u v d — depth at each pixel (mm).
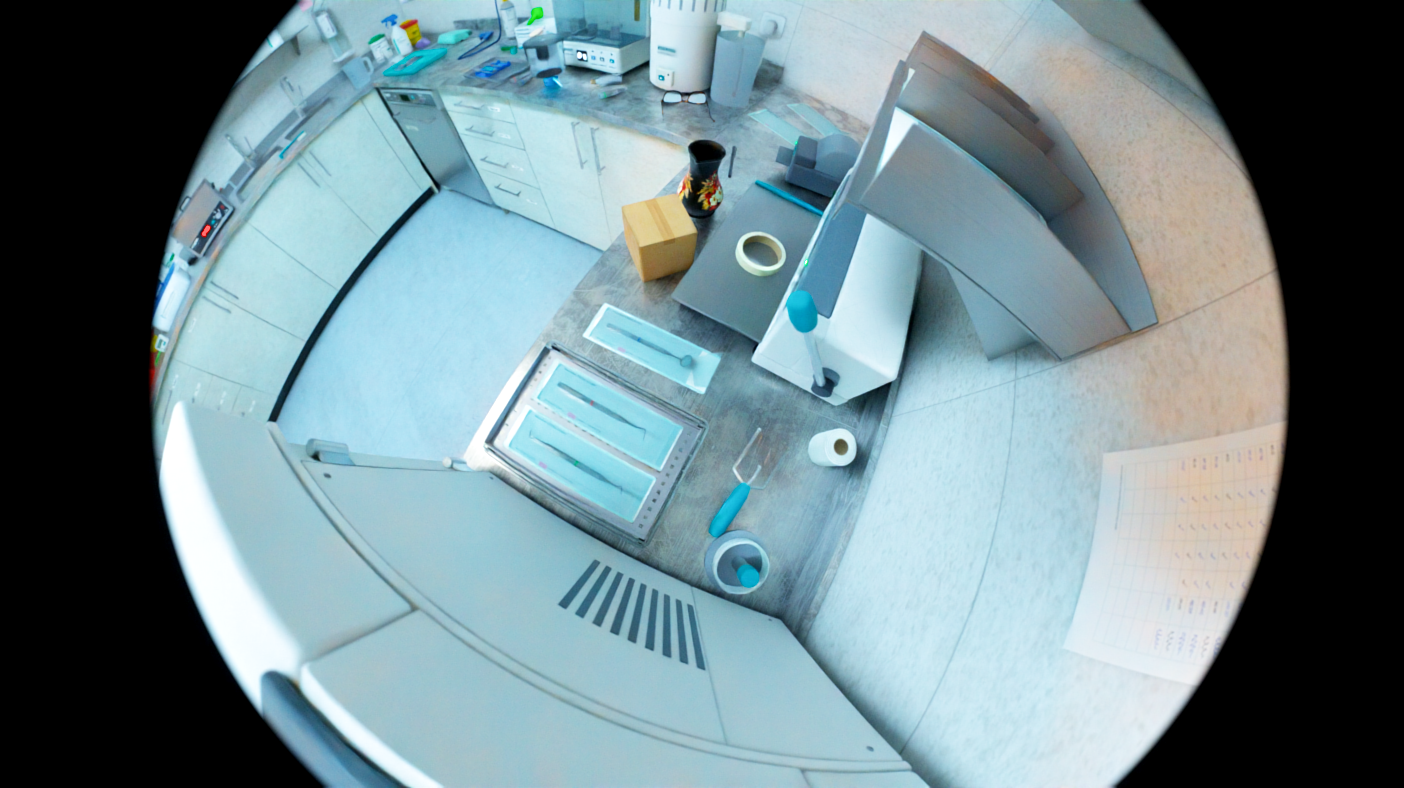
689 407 512
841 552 414
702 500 473
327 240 956
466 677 92
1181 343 98
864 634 287
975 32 457
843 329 383
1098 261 188
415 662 79
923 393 434
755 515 479
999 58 477
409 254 1396
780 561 463
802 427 532
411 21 694
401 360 1236
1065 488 169
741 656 255
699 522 463
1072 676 86
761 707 176
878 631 272
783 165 729
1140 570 83
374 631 78
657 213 488
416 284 1357
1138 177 136
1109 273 173
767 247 560
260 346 739
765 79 892
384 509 163
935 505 306
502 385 1307
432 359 1272
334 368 1133
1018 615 152
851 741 149
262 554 51
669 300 561
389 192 1193
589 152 903
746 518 475
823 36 688
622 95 743
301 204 716
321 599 65
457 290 1391
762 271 523
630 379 509
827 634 340
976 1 375
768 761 117
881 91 776
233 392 605
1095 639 87
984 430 288
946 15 459
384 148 1006
